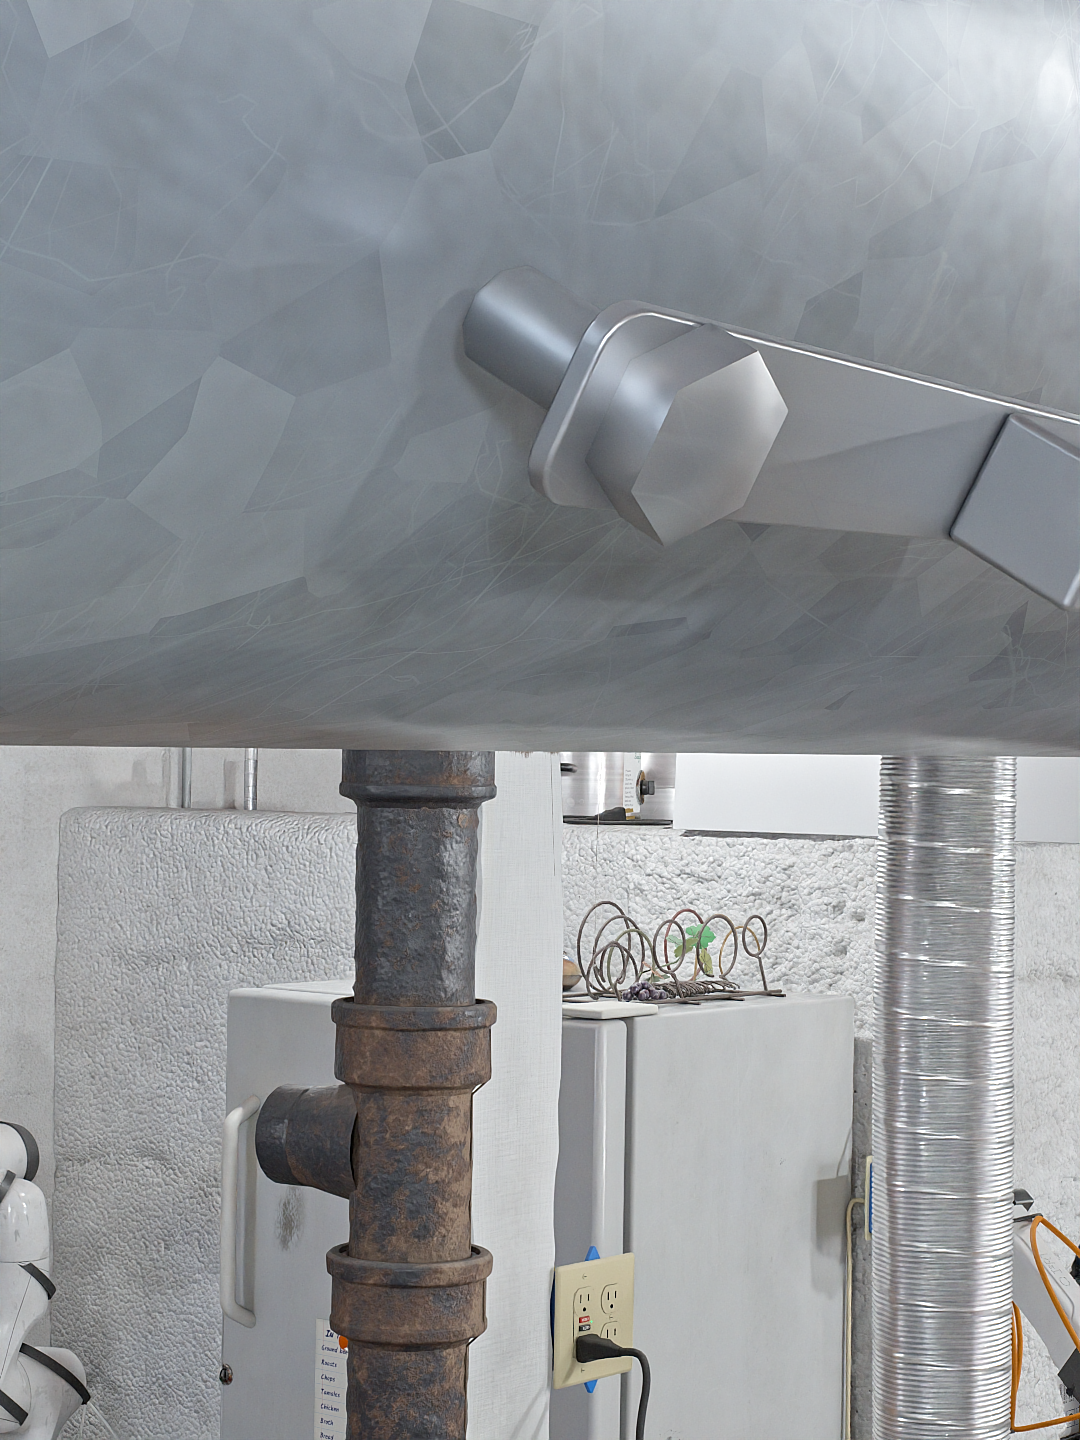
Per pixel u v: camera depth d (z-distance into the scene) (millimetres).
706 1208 3810
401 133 241
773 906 4242
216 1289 5015
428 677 313
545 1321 2961
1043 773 3963
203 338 239
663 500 237
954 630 368
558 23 250
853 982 4144
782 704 372
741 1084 3870
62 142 216
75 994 5257
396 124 241
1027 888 4107
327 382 253
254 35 226
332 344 250
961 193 305
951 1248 2390
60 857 5290
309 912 4896
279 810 5741
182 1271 5070
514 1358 2923
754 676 354
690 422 233
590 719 350
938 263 307
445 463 271
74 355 231
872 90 287
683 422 233
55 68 213
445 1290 2688
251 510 261
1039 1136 4161
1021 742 448
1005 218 313
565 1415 3657
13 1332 4078
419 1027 2677
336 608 284
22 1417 4089
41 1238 4111
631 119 262
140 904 5154
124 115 219
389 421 262
